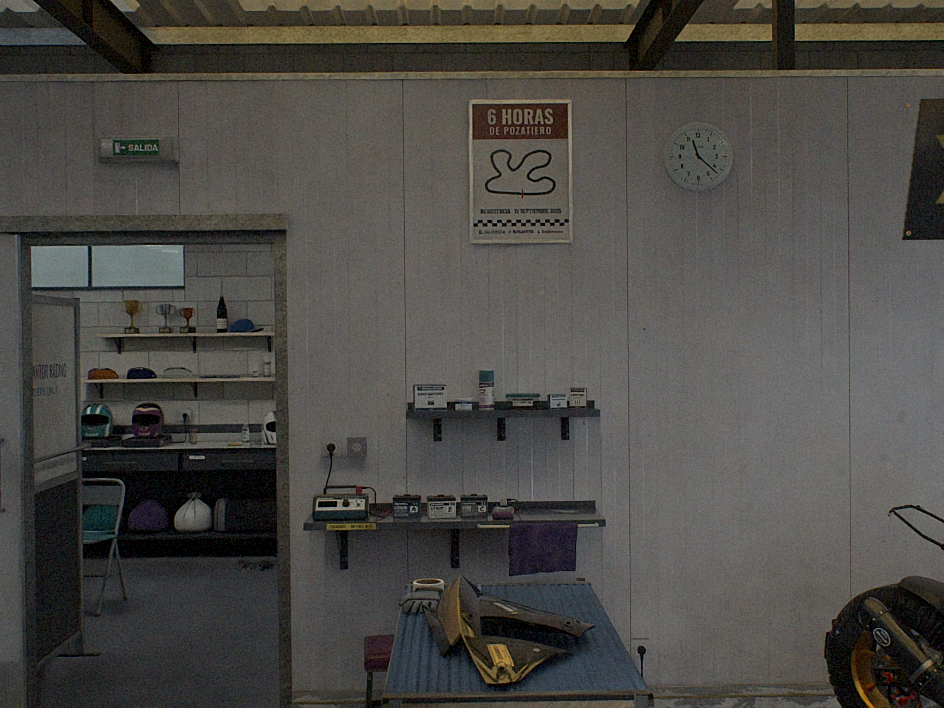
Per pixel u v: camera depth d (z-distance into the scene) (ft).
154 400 30.333
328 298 16.338
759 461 16.475
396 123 16.334
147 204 16.281
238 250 30.323
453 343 16.380
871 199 16.463
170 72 30.245
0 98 16.234
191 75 16.257
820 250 16.460
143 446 28.776
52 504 18.659
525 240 16.340
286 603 16.355
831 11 29.189
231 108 16.291
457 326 16.379
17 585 16.063
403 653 8.737
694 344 16.436
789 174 16.442
